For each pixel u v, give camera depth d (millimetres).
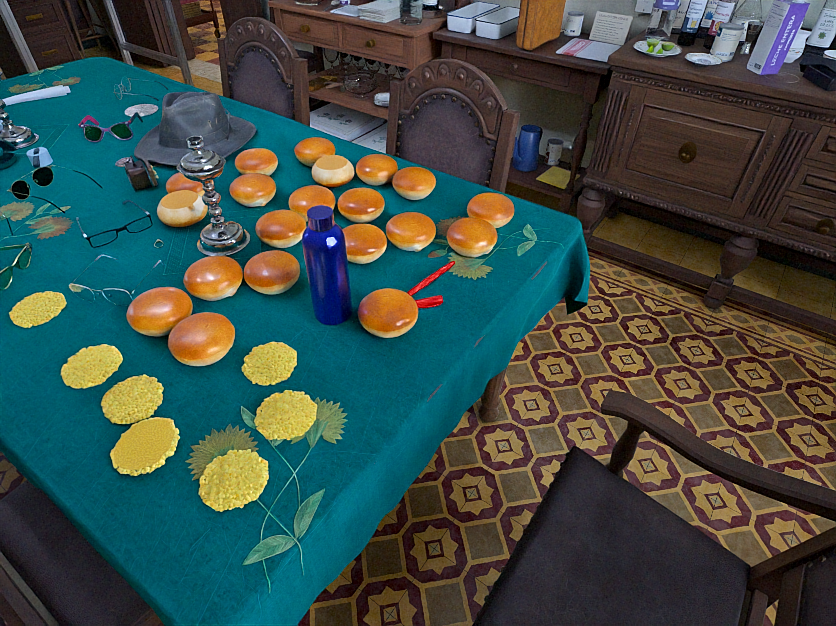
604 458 1607
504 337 1046
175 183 1249
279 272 1000
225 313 987
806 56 1632
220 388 854
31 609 893
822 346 1966
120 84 1777
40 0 3676
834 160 1608
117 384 848
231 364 892
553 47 2124
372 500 806
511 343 1082
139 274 1072
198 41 4769
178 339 865
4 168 1394
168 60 3760
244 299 1016
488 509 1483
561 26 2346
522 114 2691
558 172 2531
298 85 1644
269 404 820
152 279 1060
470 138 1396
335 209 1261
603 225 2565
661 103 1803
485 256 1124
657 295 2177
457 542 1414
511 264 1103
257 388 854
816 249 1760
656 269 2179
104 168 1407
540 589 885
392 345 927
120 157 1455
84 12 4279
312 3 2532
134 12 4014
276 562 650
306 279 1063
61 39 3871
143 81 1895
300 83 1636
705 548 940
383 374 878
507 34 2239
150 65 4273
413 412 821
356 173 1395
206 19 4649
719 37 1727
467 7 2380
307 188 1228
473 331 953
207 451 767
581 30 2307
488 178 1429
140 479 733
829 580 716
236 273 1010
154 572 640
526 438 1658
